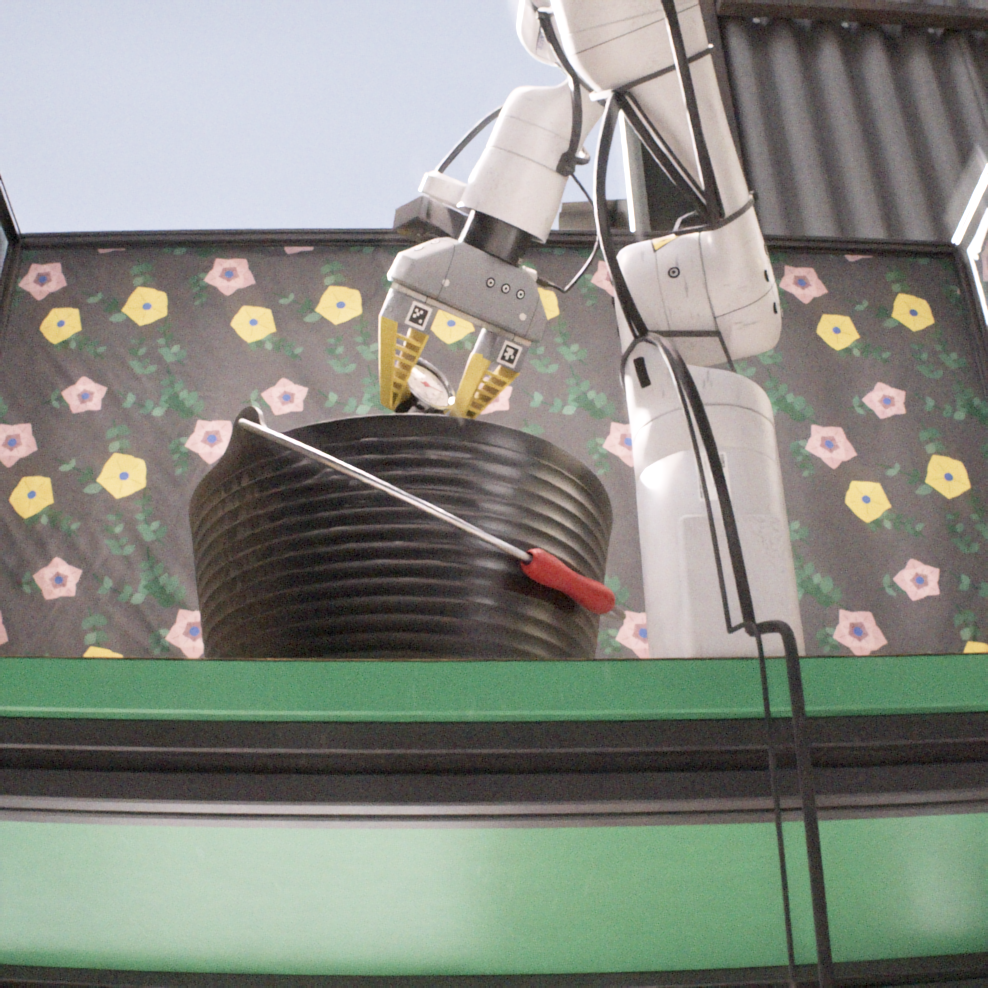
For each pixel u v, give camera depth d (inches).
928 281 78.01
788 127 127.81
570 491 39.10
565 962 53.69
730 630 29.25
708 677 29.14
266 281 76.08
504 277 42.60
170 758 28.62
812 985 56.33
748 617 29.24
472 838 36.99
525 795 28.14
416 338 42.55
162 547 67.73
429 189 43.59
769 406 34.19
